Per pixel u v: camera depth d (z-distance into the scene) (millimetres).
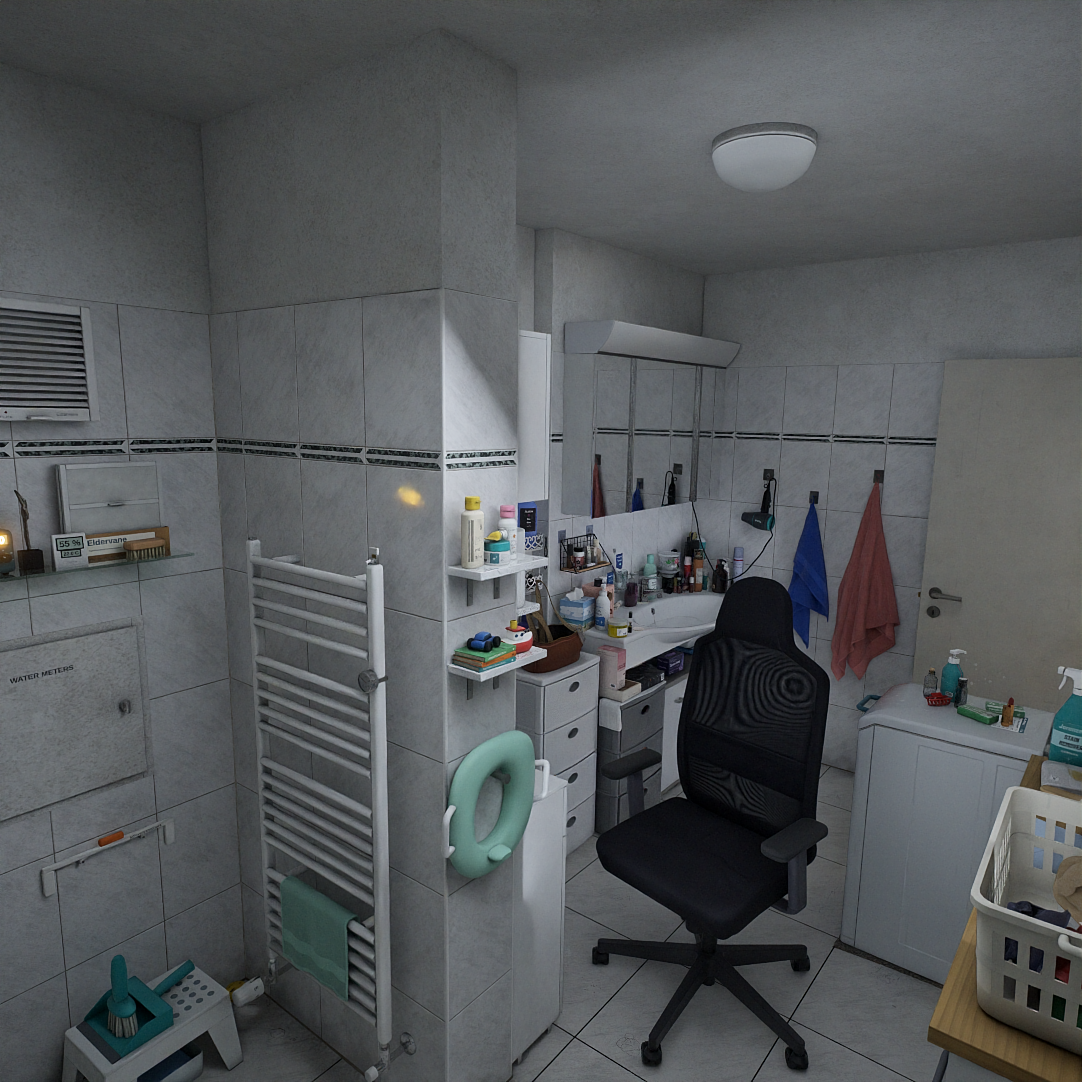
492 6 1405
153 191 1953
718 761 2409
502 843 1868
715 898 2030
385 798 1766
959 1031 1174
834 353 3716
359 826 1804
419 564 1704
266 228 1901
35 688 1854
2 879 1863
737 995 2273
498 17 1444
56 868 1938
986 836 2318
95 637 1946
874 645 3761
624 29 1480
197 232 2051
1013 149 2109
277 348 1923
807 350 3792
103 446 1923
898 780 2454
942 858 2406
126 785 2069
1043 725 2396
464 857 1752
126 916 2113
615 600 3750
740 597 2298
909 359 3519
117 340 1919
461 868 1758
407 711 1794
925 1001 2395
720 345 3799
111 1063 1865
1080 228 2969
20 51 1626
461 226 1591
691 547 4157
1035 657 3247
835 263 3662
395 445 1703
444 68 1507
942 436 3312
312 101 1737
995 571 3279
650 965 2525
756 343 3944
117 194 1888
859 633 3629
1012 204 2648
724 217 2871
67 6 1438
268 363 1955
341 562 1875
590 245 3265
